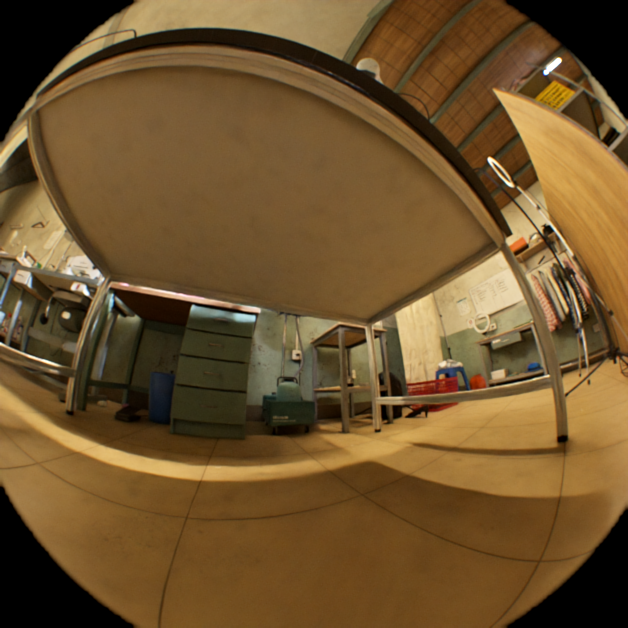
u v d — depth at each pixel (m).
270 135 0.288
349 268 0.741
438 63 0.615
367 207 0.472
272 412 0.962
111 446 0.302
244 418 0.820
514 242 1.763
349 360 1.830
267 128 0.273
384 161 0.343
